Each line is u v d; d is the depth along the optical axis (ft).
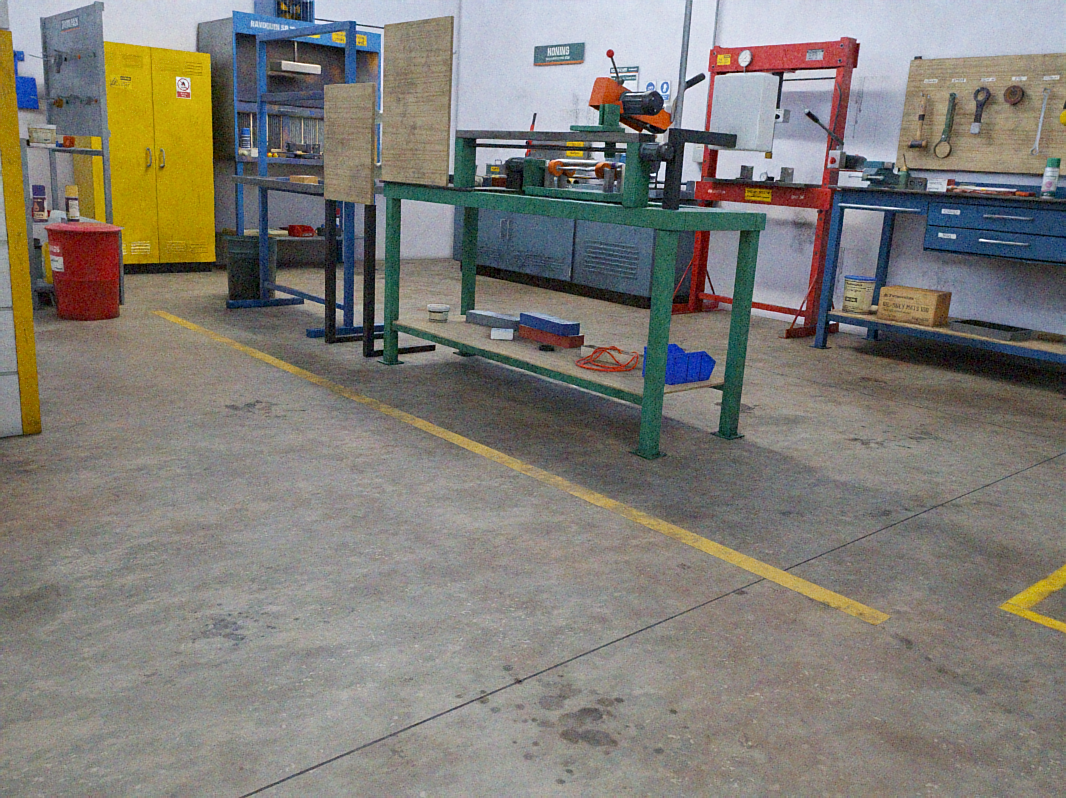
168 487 8.263
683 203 20.510
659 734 5.051
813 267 18.152
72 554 6.820
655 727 5.113
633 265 20.632
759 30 19.791
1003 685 5.760
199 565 6.762
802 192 18.098
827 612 6.600
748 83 9.843
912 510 8.788
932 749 5.060
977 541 8.105
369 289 13.819
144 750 4.668
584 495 8.667
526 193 11.943
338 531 7.517
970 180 16.843
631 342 16.569
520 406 11.736
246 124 23.210
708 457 10.069
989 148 16.380
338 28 14.793
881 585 7.099
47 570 6.545
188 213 21.860
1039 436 11.753
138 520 7.503
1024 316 16.414
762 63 18.437
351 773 4.585
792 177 18.578
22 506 7.649
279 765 4.614
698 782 4.671
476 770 4.663
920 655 6.070
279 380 12.345
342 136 13.833
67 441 9.356
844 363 15.781
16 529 7.196
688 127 21.515
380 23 25.727
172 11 22.094
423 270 25.474
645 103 9.814
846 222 18.787
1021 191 15.161
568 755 4.825
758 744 5.013
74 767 4.511
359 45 23.213
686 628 6.248
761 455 10.255
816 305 18.354
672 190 9.541
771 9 19.514
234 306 17.679
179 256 21.941
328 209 14.402
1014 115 16.005
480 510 8.150
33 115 20.654
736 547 7.665
